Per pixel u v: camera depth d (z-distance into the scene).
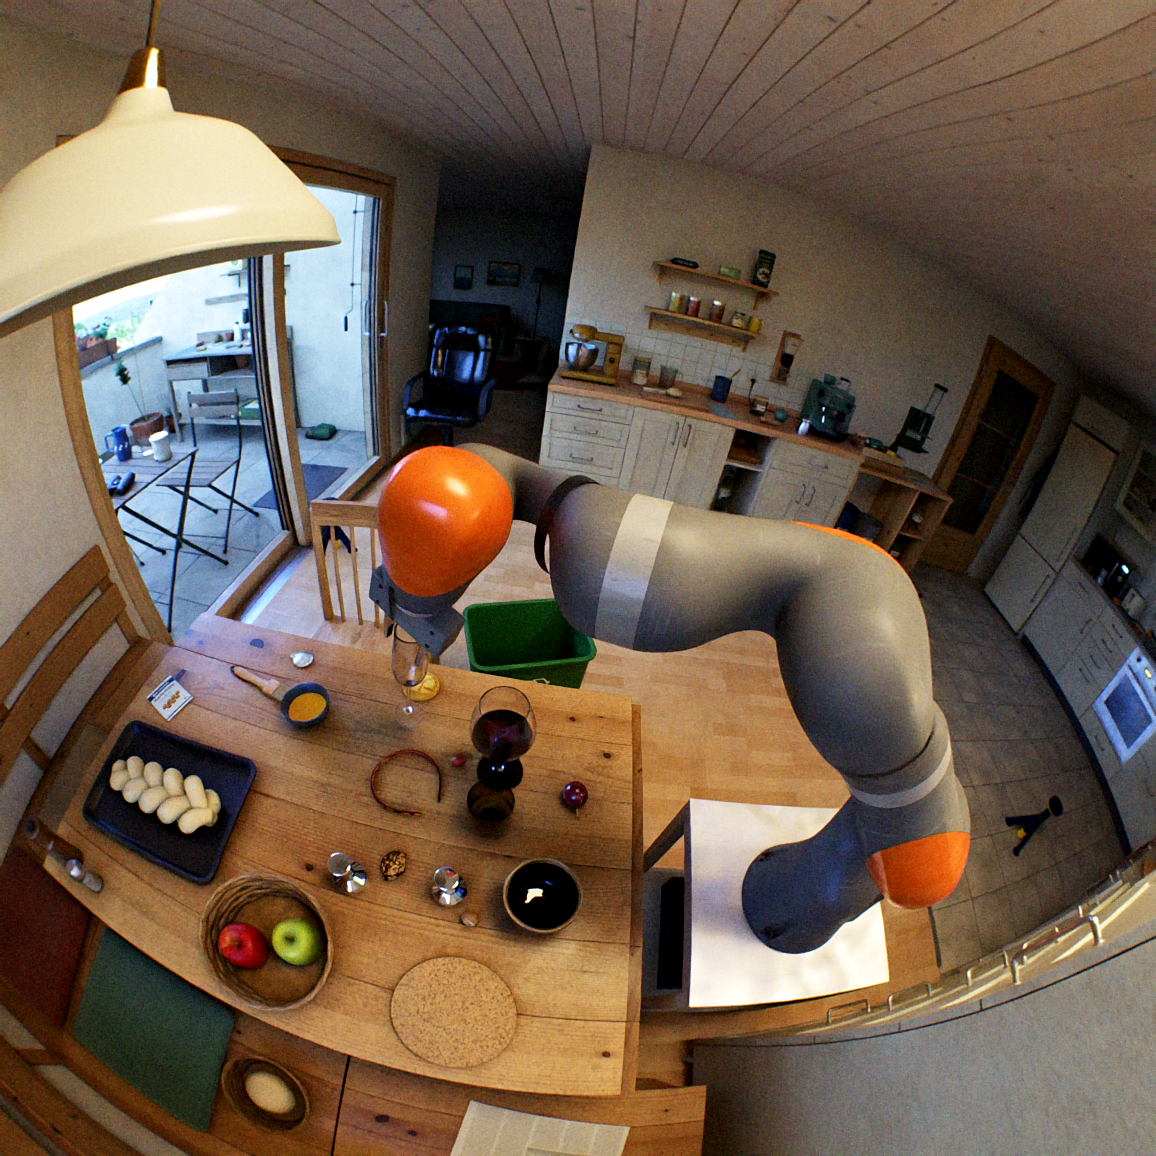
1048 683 2.351
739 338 2.592
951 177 0.816
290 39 0.476
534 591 2.404
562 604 0.381
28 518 0.664
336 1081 0.456
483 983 0.504
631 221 2.225
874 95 0.573
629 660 2.107
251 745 0.740
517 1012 0.481
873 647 0.275
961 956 0.969
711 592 0.340
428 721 0.867
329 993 0.445
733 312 2.507
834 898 0.555
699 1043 0.801
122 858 0.477
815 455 2.518
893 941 1.095
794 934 0.610
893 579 0.311
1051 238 0.692
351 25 0.501
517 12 0.556
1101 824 1.284
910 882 0.392
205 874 0.524
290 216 0.172
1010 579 2.888
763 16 0.401
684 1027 0.926
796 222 2.069
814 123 0.954
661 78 0.942
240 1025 0.482
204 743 0.713
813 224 2.053
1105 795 1.436
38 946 0.314
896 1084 0.243
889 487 2.971
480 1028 0.448
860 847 0.564
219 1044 0.409
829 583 0.329
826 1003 0.946
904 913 1.180
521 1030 0.459
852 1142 0.211
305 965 0.465
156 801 0.545
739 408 2.712
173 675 0.810
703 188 2.036
